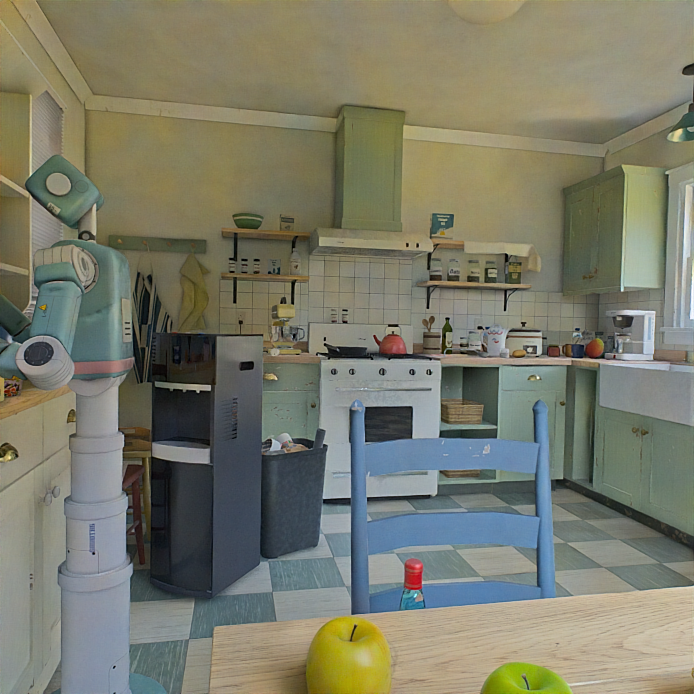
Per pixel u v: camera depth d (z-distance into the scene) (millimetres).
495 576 2485
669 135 3161
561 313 4395
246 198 3883
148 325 3703
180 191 3793
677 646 589
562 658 563
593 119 3850
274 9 2599
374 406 3429
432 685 516
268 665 541
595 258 3985
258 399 2472
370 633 483
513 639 596
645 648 584
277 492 2598
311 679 467
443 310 4197
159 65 3183
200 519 2198
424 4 2534
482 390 3886
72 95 3368
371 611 949
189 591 2216
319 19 2675
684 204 3623
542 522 1004
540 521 1006
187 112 3765
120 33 2842
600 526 3160
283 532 2637
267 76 3294
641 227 3729
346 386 3394
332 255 4005
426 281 3939
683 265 3631
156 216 3769
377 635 480
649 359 3668
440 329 4198
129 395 3777
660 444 2973
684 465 2812
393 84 3366
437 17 2637
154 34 2845
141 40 2907
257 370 2457
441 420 3784
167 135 3763
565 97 3501
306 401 3395
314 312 4002
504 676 428
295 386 3378
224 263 3870
